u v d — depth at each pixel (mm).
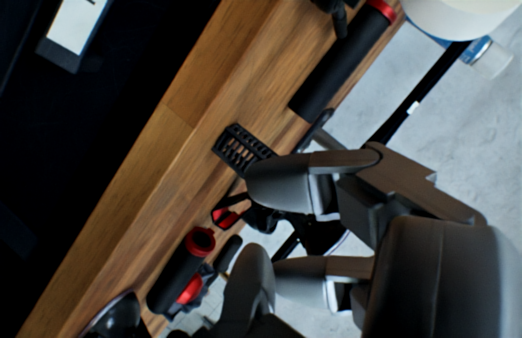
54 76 305
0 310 362
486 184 1044
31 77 312
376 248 143
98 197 314
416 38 1097
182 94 239
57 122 311
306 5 251
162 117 246
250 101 294
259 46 232
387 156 155
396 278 102
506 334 85
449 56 599
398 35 1115
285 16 234
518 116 1001
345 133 1185
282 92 358
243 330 131
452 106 1069
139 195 259
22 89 316
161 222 320
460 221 115
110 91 292
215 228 603
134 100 287
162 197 277
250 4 219
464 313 89
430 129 1094
